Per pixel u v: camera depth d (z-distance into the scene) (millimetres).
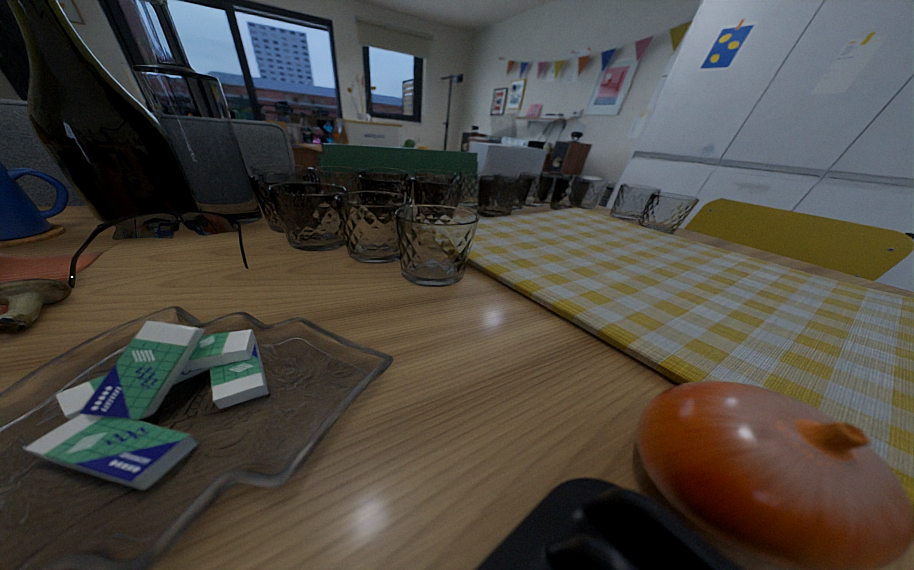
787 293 359
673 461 118
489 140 3378
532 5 2971
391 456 150
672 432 123
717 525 107
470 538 122
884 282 1161
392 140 1577
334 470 142
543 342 245
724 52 1407
